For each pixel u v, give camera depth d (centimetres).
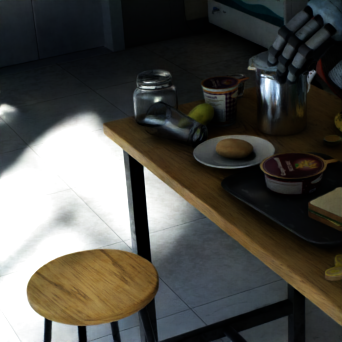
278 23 562.8
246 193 207.5
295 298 293.4
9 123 525.8
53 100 553.5
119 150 479.5
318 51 191.5
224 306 343.7
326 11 183.8
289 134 234.5
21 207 430.0
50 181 452.7
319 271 176.7
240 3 598.1
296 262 180.3
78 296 231.8
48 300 231.0
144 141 239.2
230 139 224.1
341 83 475.4
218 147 223.7
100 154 476.9
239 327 289.0
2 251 394.3
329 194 196.6
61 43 625.8
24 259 386.7
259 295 348.4
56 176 457.3
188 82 562.6
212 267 369.0
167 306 346.7
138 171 252.6
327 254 182.0
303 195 202.9
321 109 248.9
